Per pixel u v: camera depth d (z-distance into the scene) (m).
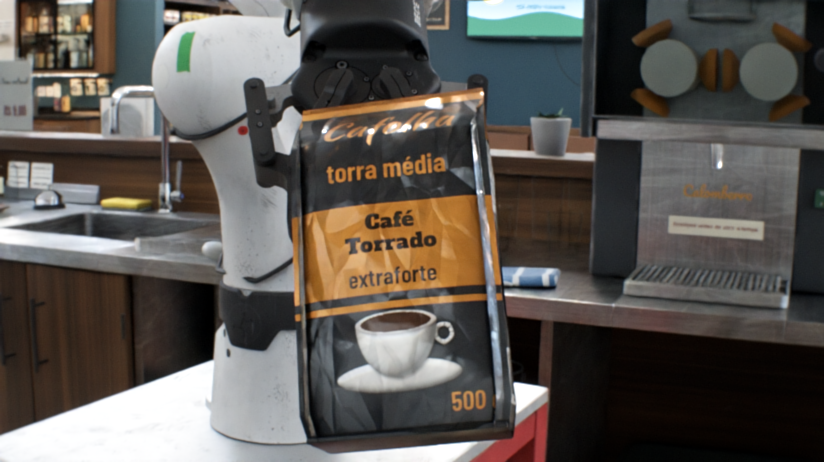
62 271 1.928
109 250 1.900
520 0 6.654
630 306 1.500
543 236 2.127
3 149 2.662
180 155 2.434
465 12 6.893
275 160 0.525
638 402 2.092
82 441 0.896
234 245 0.913
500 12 6.718
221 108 0.838
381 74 0.545
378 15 0.547
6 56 9.222
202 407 1.007
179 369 2.022
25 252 1.949
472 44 6.905
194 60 0.824
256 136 0.527
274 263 0.901
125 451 0.877
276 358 0.912
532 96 6.792
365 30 0.550
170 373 1.993
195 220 2.331
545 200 2.115
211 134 0.850
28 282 1.968
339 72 0.545
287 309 0.904
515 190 2.137
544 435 1.099
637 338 2.076
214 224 2.270
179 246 1.848
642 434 2.098
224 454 0.881
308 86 0.550
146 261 1.832
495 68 6.865
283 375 0.913
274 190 0.886
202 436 0.924
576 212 2.092
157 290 1.935
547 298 1.549
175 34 0.843
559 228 2.111
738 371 2.003
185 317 2.032
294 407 0.915
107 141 2.516
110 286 1.885
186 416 0.978
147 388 1.063
